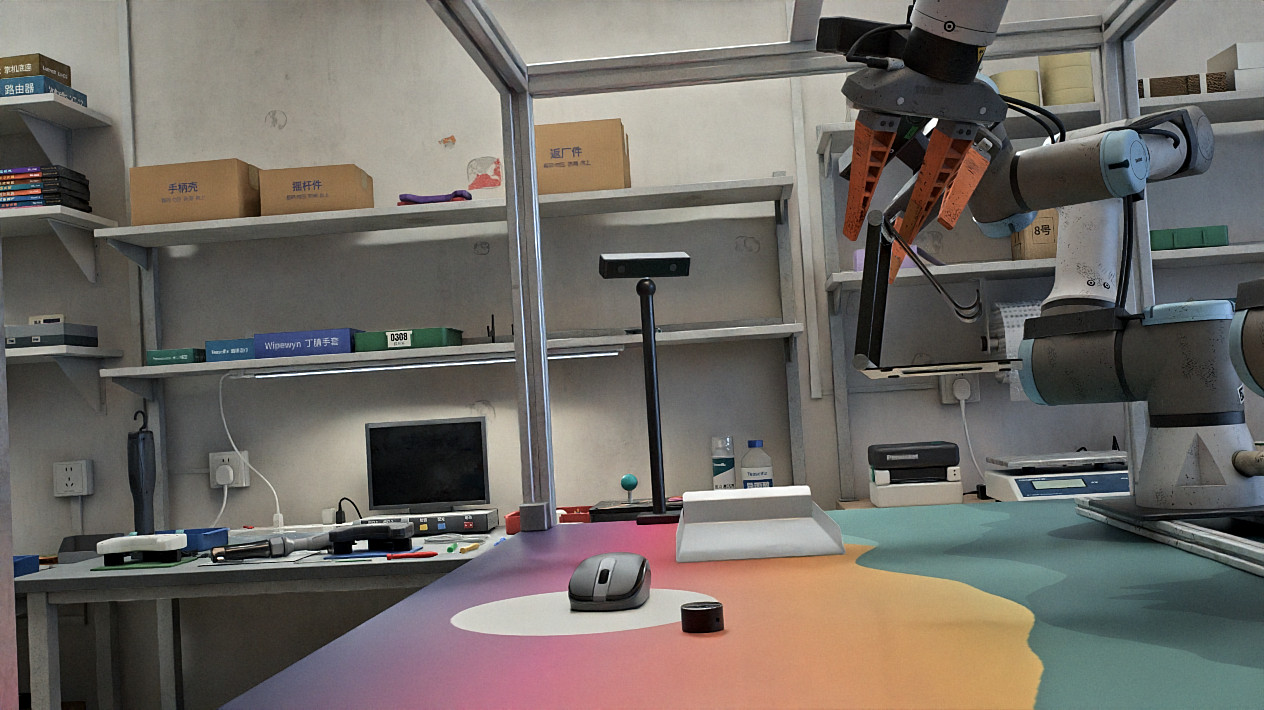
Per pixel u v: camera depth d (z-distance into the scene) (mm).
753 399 2880
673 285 2908
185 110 3041
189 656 2988
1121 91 1647
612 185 2691
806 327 2874
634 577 977
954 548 1217
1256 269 2782
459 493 2810
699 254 2905
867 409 2854
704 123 2915
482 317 2949
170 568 2407
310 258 2996
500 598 1066
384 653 845
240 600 2981
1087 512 1414
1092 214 1359
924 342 2847
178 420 3013
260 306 3004
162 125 3045
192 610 2992
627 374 2911
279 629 2969
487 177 2961
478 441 2810
